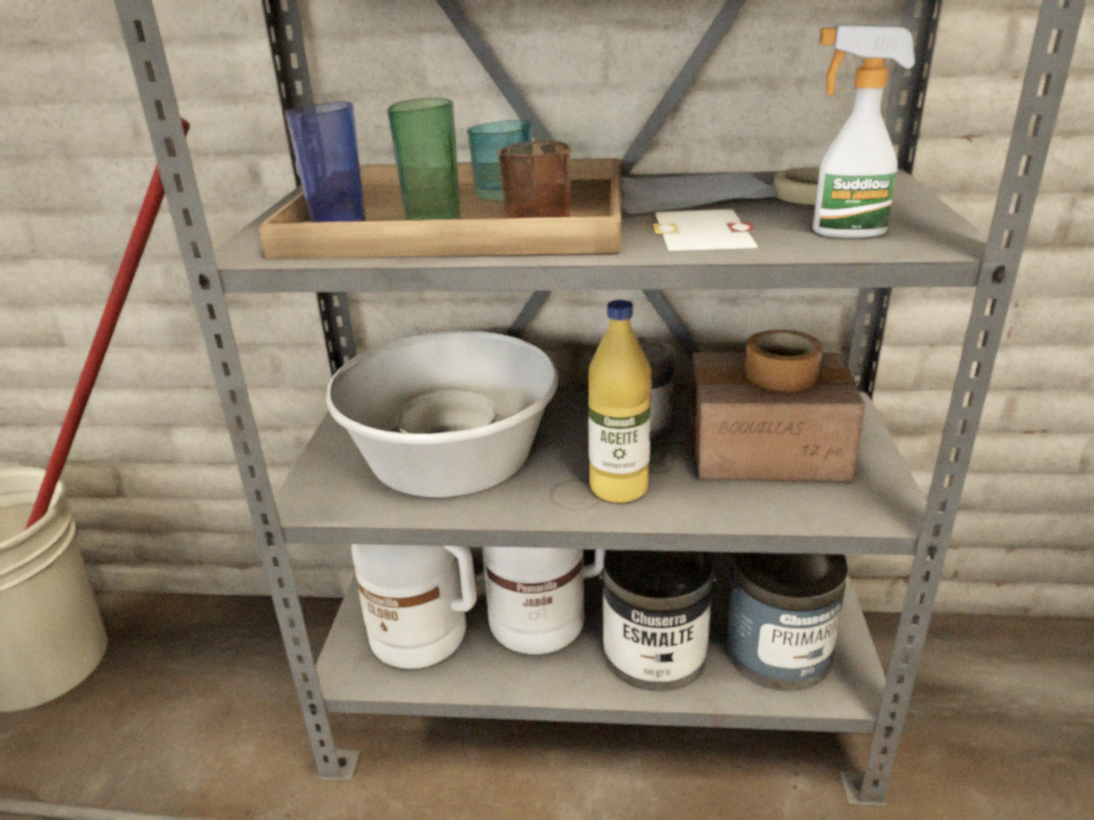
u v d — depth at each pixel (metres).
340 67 1.244
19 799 1.383
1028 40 1.151
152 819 1.319
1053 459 1.472
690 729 1.451
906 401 1.438
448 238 0.947
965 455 0.991
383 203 1.125
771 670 1.266
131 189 1.364
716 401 1.128
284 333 1.472
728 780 1.361
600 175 1.183
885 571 1.625
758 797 1.332
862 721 1.230
